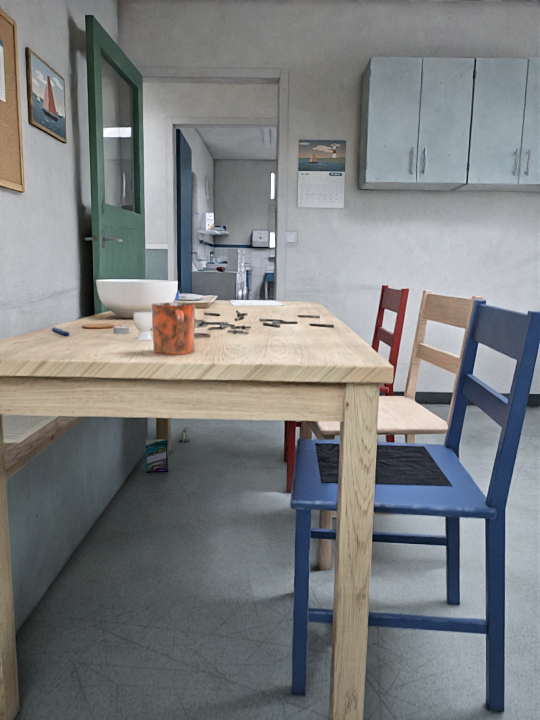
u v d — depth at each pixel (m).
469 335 1.464
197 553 1.843
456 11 3.538
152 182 4.914
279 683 1.274
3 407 1.043
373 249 3.778
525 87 3.311
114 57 3.046
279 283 3.816
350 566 1.060
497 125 3.347
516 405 1.100
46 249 2.541
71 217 2.841
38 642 1.398
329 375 0.983
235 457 2.772
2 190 2.126
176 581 1.678
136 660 1.340
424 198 3.721
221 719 1.170
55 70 2.604
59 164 2.673
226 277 6.114
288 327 1.581
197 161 7.172
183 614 1.520
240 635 1.437
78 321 1.649
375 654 1.375
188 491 2.346
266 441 3.033
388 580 1.702
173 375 0.988
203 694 1.238
